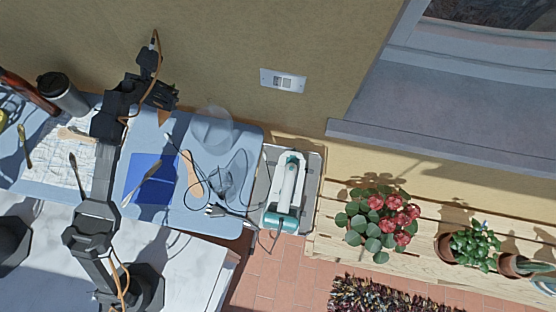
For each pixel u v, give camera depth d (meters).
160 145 1.011
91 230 0.708
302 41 0.669
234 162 0.997
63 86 0.899
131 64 0.898
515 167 0.905
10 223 1.092
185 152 0.993
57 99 0.906
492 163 0.911
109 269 1.059
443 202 1.469
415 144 0.918
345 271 1.740
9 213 1.111
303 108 0.926
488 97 0.972
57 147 1.003
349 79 0.756
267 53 0.728
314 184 0.990
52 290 1.036
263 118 1.039
